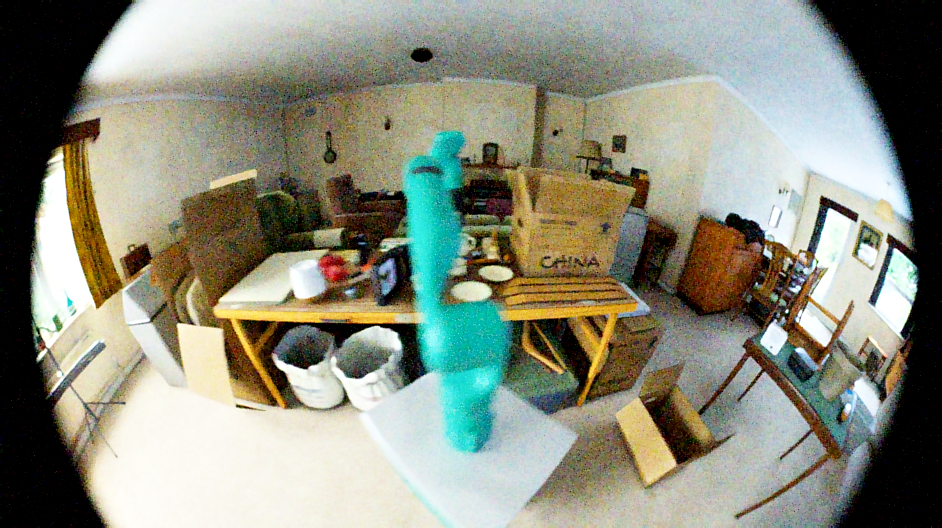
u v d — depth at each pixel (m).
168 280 0.677
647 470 0.719
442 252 0.370
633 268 2.075
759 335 0.691
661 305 2.163
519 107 3.424
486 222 1.433
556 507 0.763
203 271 0.672
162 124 0.897
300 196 3.558
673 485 0.725
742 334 1.659
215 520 0.385
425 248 0.369
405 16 1.260
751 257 1.615
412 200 0.456
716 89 1.214
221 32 0.571
